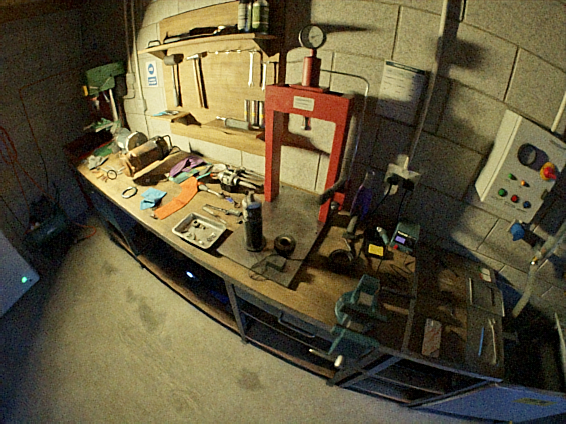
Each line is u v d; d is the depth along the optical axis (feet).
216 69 3.218
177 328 4.470
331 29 2.222
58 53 3.958
